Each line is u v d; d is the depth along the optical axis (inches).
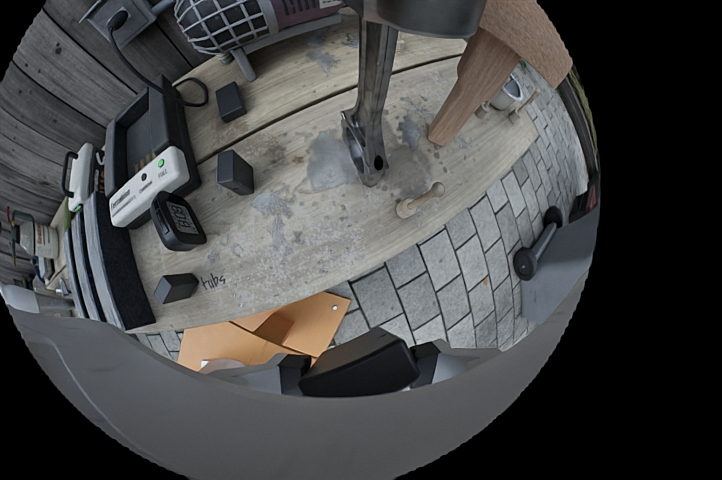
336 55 12.44
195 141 12.83
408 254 30.97
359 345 2.76
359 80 5.41
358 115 7.40
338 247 9.77
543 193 23.96
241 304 9.92
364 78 5.22
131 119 12.91
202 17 6.84
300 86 12.26
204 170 12.15
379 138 7.00
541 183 24.80
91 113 12.92
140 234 12.20
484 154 9.02
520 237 24.77
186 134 12.43
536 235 22.92
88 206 10.10
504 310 21.66
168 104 11.32
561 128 22.25
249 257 10.45
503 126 8.93
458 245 28.96
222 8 6.76
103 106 13.39
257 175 11.39
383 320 28.94
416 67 11.65
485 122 9.36
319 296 31.69
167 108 11.00
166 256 11.40
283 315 31.90
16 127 4.97
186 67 15.62
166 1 8.13
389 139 10.47
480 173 8.89
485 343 20.81
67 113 10.58
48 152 11.36
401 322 28.09
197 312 10.22
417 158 9.94
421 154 9.94
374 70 4.18
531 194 25.51
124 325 7.71
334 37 12.94
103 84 11.55
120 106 14.82
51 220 18.92
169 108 11.28
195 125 13.18
